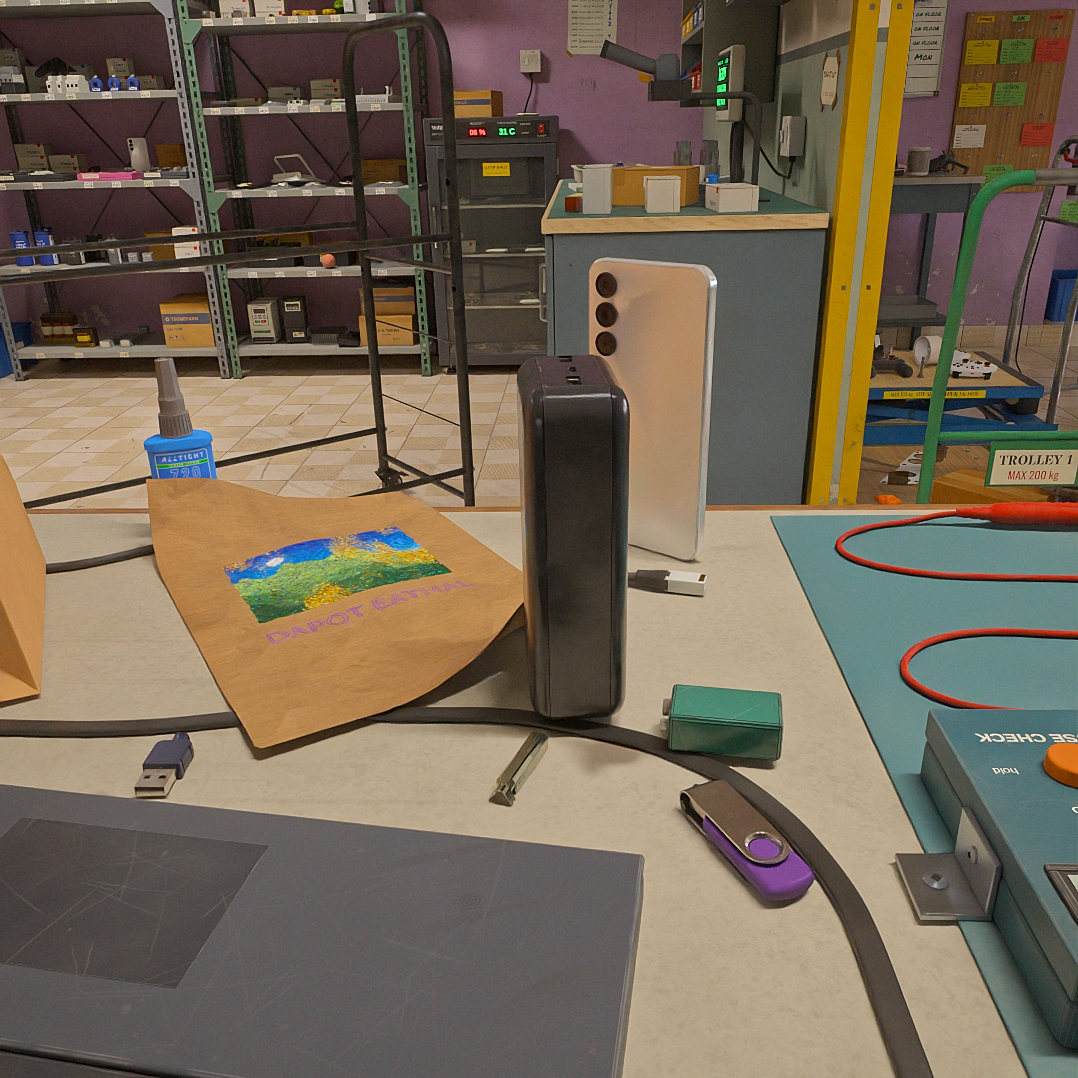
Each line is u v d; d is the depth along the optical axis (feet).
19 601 1.471
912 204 12.841
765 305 6.843
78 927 0.921
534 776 1.230
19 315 15.663
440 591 1.696
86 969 0.874
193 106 12.884
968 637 1.517
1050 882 0.898
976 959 0.942
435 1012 0.824
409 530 1.978
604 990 0.841
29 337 15.394
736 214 6.607
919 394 9.504
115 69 13.659
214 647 1.545
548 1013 0.821
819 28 7.006
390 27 7.405
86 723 1.344
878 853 1.088
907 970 0.938
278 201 14.772
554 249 6.754
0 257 7.051
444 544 1.907
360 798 1.198
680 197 7.160
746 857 1.046
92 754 1.296
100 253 14.635
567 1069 0.772
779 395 7.098
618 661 1.266
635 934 0.905
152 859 1.005
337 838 1.029
